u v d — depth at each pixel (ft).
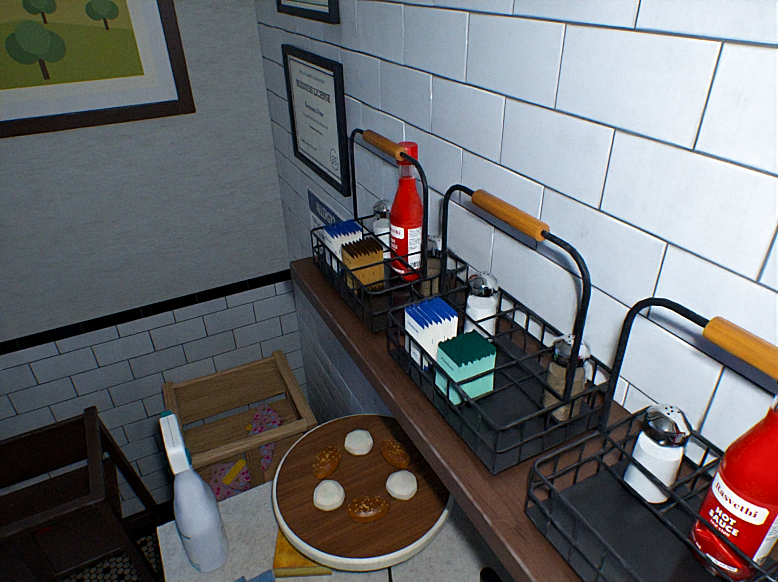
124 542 4.331
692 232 1.436
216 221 5.046
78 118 4.102
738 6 1.194
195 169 4.743
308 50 3.570
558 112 1.758
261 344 5.914
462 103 2.201
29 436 4.636
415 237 2.349
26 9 3.701
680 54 1.339
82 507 4.009
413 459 3.056
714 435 1.541
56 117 4.035
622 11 1.451
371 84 2.884
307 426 4.646
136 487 5.515
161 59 4.205
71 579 5.992
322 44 3.334
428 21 2.264
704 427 1.564
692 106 1.347
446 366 1.747
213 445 5.301
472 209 2.337
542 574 1.329
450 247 2.589
